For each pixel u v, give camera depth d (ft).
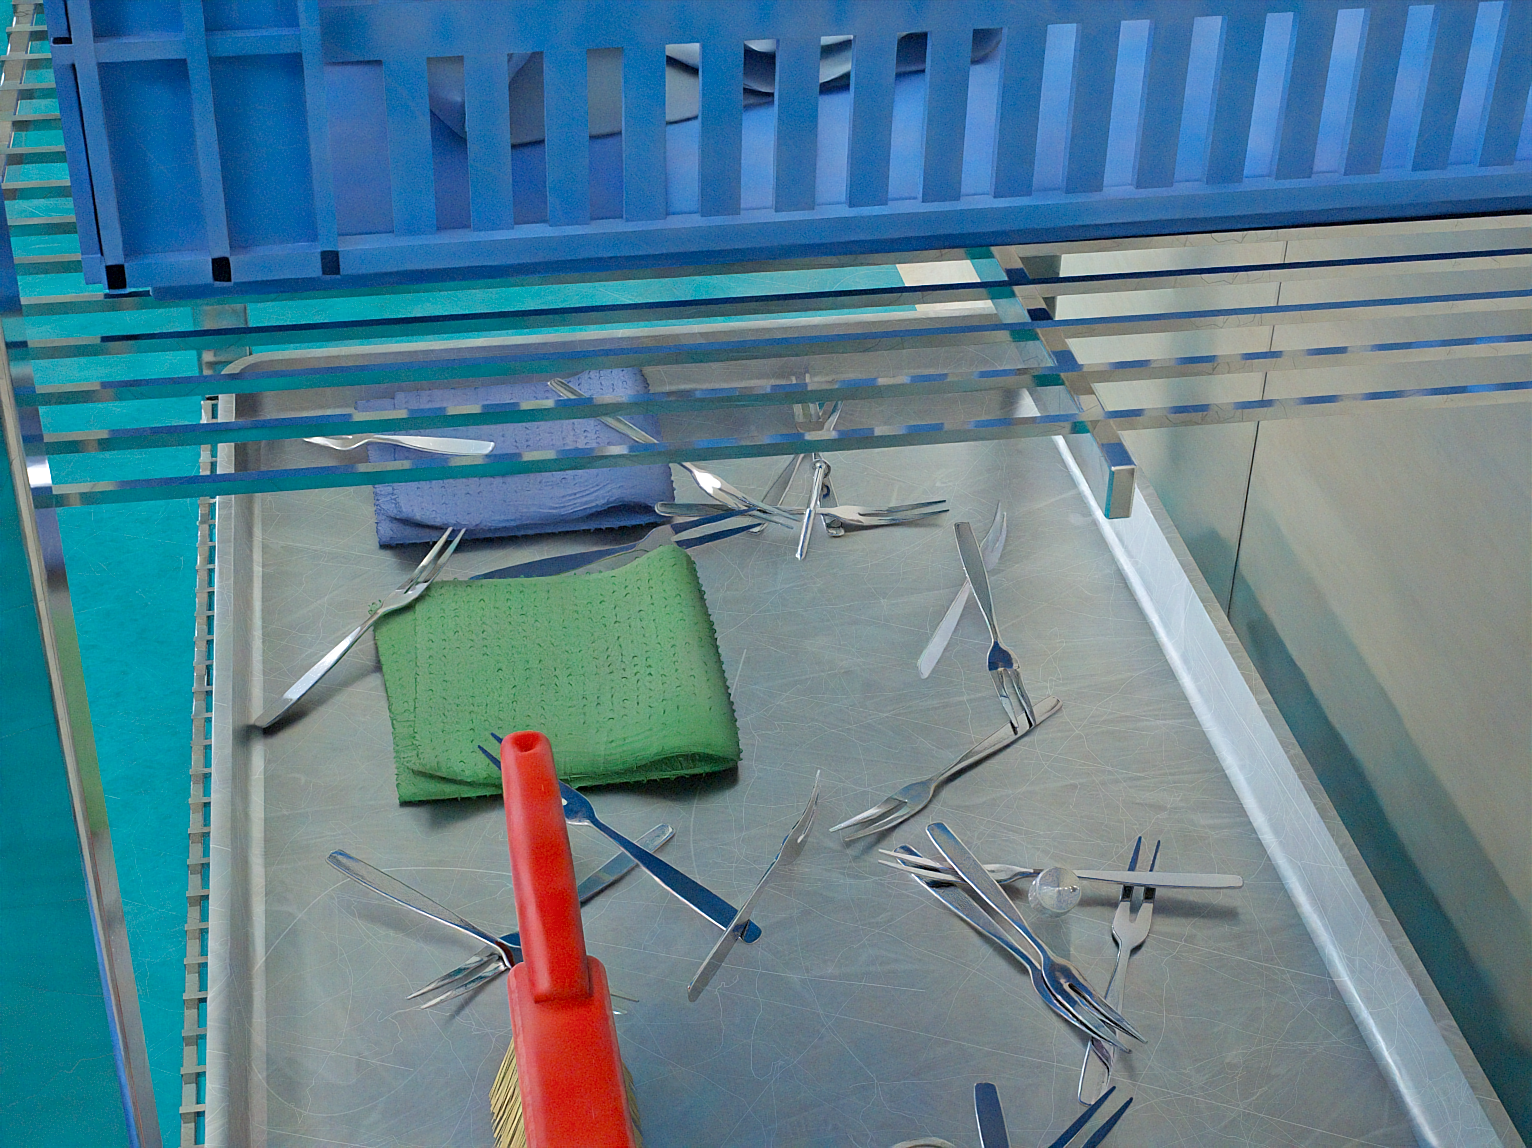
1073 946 3.221
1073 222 1.828
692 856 3.351
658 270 1.839
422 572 3.810
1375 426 3.692
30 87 2.083
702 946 3.204
